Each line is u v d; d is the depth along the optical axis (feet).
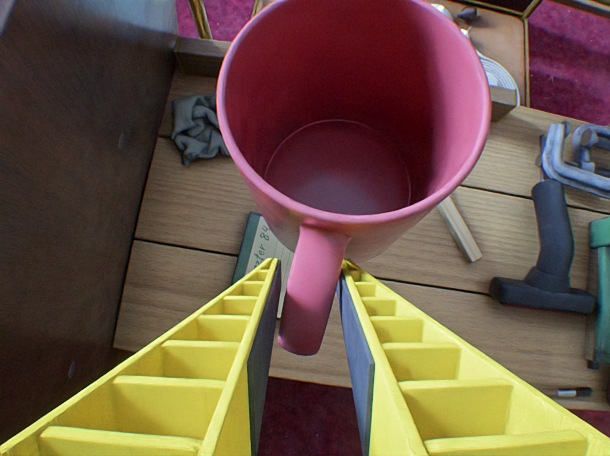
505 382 0.186
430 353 0.230
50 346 0.809
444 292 1.515
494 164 1.614
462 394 0.185
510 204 1.588
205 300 1.471
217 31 3.641
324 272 0.383
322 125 0.703
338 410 3.129
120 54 0.914
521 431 0.177
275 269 0.428
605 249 1.464
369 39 0.485
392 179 0.676
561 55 3.788
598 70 3.787
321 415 3.117
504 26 3.031
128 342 1.432
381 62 0.521
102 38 0.776
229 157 1.567
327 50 0.512
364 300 0.321
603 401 1.467
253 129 0.539
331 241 0.391
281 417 3.101
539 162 1.577
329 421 3.111
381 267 1.521
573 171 1.477
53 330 0.816
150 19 1.094
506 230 1.568
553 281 1.383
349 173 0.681
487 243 1.556
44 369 0.789
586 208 1.606
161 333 1.444
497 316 1.509
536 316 1.515
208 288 1.479
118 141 1.063
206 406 0.188
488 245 1.554
